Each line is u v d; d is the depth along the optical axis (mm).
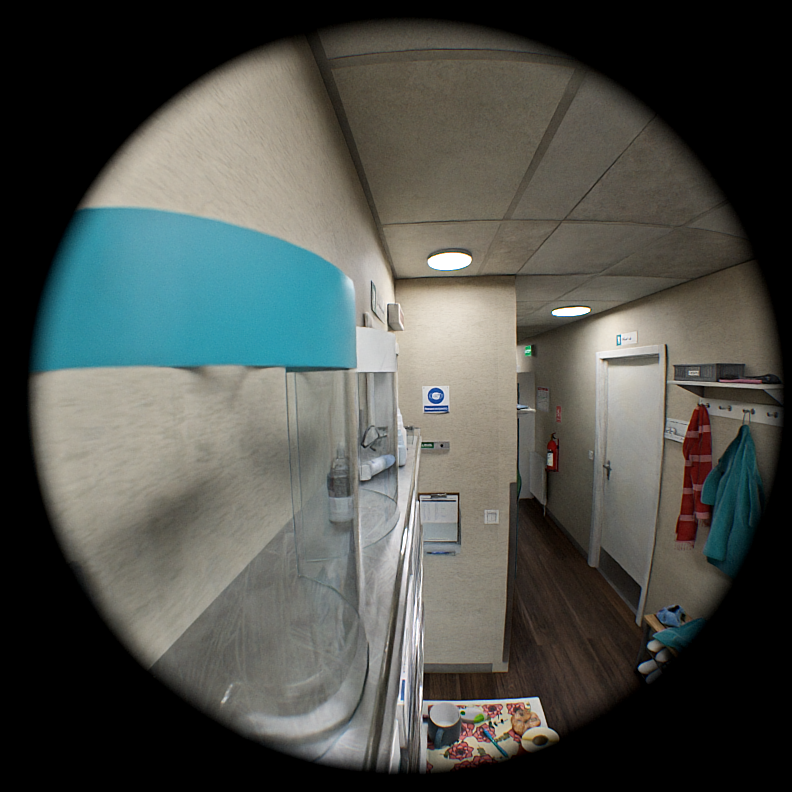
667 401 2016
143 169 168
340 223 648
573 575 2912
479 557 1875
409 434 1855
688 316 1786
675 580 1836
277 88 337
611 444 2845
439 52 450
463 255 1391
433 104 580
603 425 2927
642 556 2314
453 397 1826
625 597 2490
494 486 1842
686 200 868
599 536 2981
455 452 1845
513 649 2099
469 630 1909
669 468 1989
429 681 1875
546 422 4363
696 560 1670
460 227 1166
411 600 485
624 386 2628
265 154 325
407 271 1672
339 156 633
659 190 839
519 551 3423
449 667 1933
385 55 456
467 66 481
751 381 1165
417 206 1007
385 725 131
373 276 1063
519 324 3616
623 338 2514
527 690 1747
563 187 878
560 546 3462
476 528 1865
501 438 1823
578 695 1644
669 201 894
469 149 724
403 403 1846
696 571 1655
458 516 1830
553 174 816
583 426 3282
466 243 1318
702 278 1639
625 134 622
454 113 605
